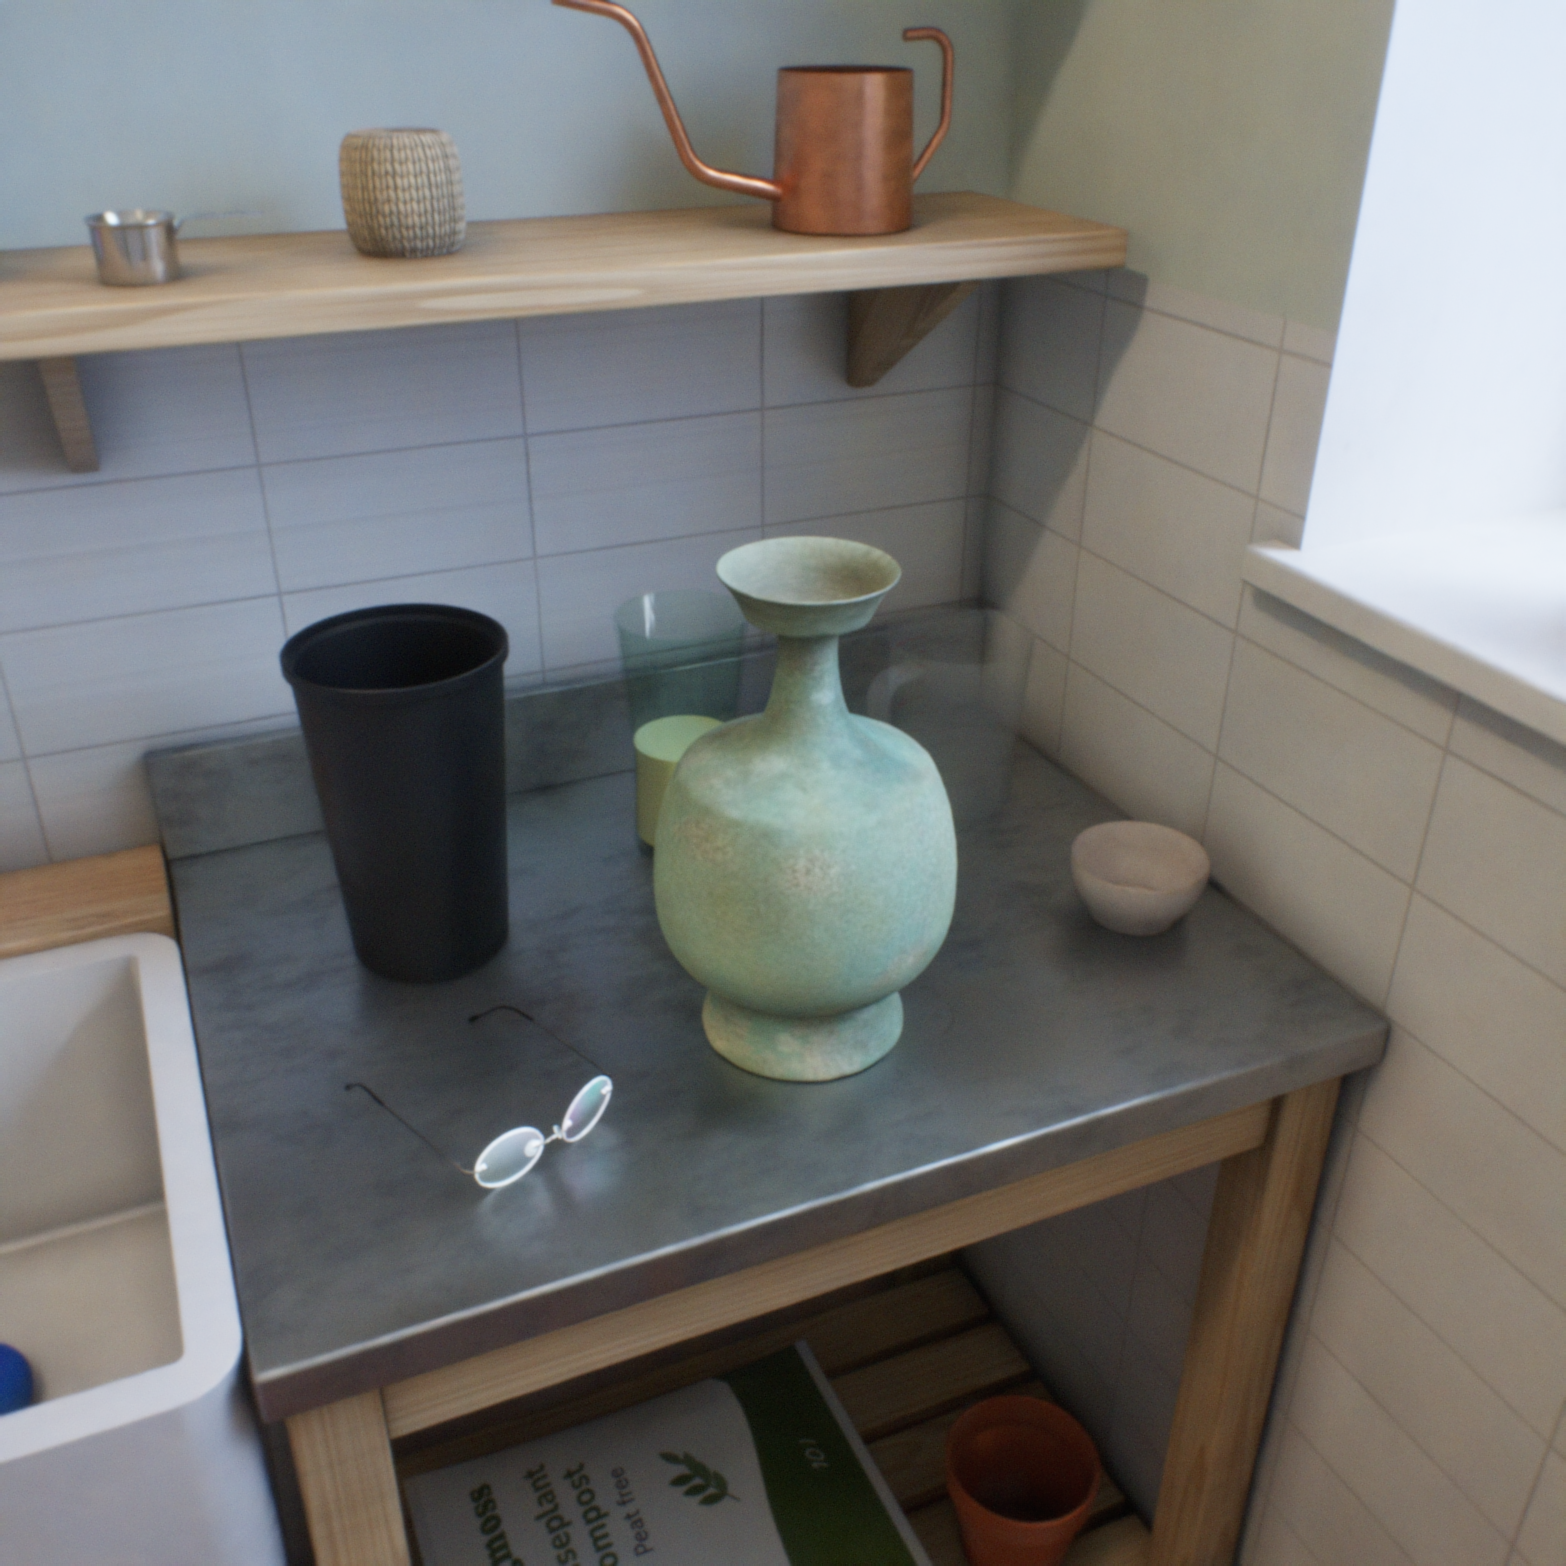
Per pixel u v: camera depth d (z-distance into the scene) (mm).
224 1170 897
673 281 950
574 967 1077
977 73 1200
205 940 1106
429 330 1119
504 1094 956
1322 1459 1189
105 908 1124
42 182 982
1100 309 1170
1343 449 993
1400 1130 1036
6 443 1040
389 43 1026
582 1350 892
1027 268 1044
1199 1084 968
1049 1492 1434
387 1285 819
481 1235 851
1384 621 927
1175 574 1147
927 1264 1734
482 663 1050
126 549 1102
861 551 907
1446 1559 1077
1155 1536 1330
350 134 937
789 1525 1365
